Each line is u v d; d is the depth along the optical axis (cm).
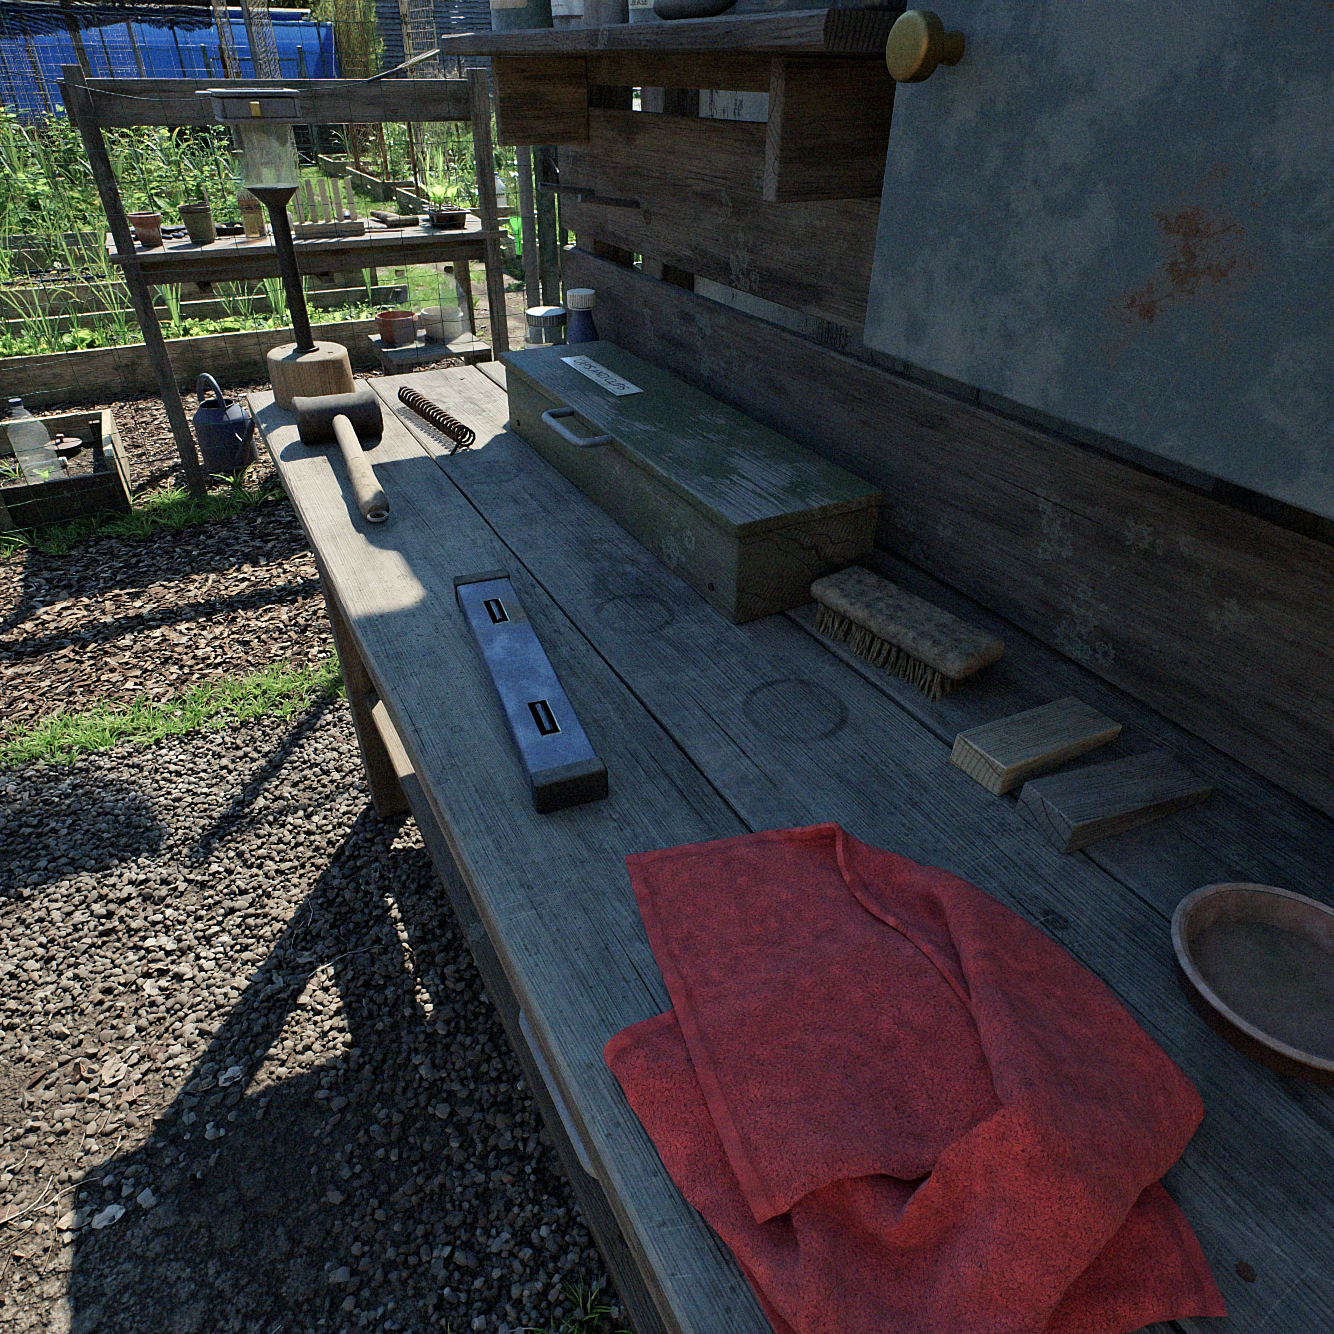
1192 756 64.5
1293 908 50.4
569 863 55.3
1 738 192.6
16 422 301.8
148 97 243.7
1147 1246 36.4
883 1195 36.2
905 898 52.2
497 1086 127.6
